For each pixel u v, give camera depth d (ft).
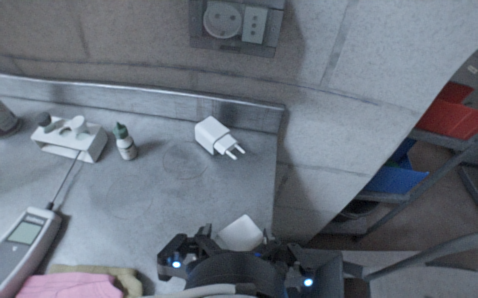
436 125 1.767
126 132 1.049
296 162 1.648
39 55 1.134
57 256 0.799
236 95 1.268
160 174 1.138
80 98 1.324
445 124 1.741
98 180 1.066
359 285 3.447
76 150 1.142
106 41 1.056
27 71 1.239
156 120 1.361
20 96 1.361
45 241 0.787
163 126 1.337
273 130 1.363
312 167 1.671
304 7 0.859
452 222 4.352
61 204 0.948
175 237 0.735
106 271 0.782
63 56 1.133
